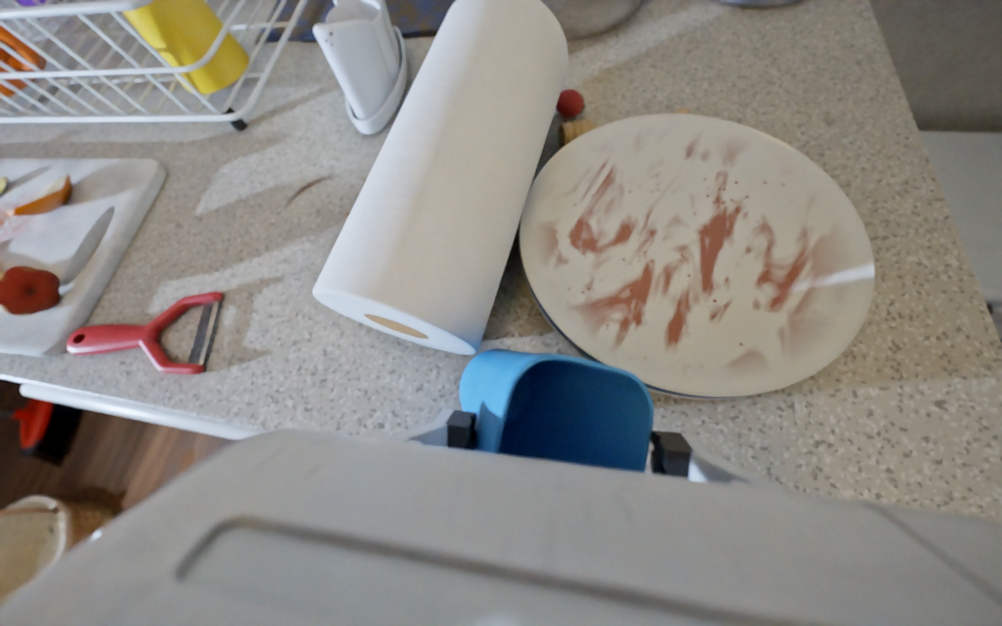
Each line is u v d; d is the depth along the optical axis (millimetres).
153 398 264
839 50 313
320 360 259
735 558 66
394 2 422
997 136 552
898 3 464
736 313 217
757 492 86
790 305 213
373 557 69
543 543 69
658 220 249
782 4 341
